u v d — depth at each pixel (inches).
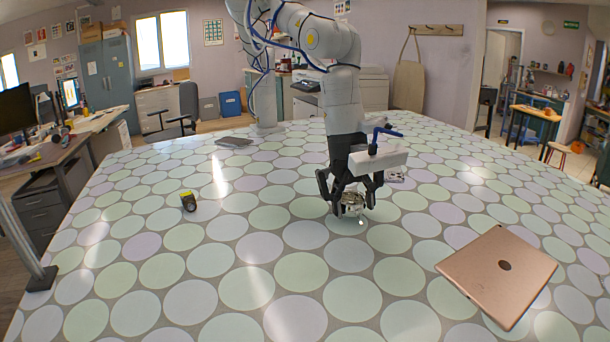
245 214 21.56
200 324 12.02
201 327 11.86
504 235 16.85
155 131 157.72
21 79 115.50
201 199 23.76
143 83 161.58
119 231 18.89
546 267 13.03
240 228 19.84
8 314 33.23
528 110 90.71
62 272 13.85
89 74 130.03
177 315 12.39
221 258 16.80
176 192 24.99
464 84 56.37
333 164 18.55
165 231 19.25
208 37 168.31
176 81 157.27
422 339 10.80
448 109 63.32
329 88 16.63
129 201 23.33
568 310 9.77
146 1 138.11
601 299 9.44
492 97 122.36
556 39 114.65
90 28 120.08
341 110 16.77
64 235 17.68
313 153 33.56
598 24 83.54
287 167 29.84
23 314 9.86
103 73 134.43
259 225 20.19
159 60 161.68
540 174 26.95
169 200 23.58
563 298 10.63
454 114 61.84
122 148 98.14
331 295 14.00
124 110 101.38
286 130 43.10
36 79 121.90
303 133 41.39
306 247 17.84
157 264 15.89
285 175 28.01
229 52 180.03
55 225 46.67
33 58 114.90
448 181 25.96
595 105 118.21
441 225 19.23
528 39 135.11
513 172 27.66
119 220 20.32
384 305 13.07
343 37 15.37
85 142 60.16
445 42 57.72
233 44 178.53
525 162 30.67
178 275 15.15
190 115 83.25
